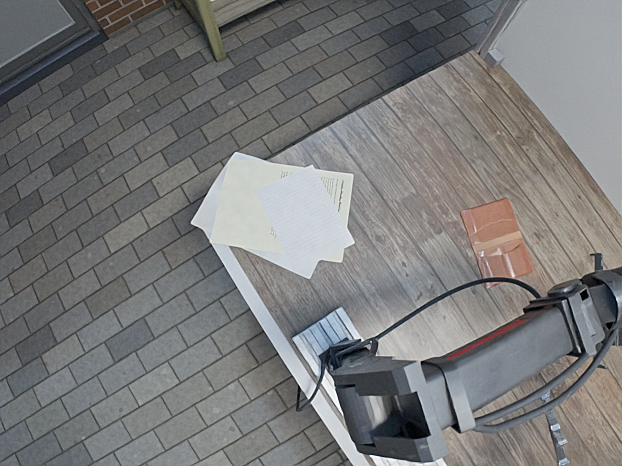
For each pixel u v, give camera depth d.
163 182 1.656
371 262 0.797
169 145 1.707
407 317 0.566
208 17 1.511
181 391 1.439
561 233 0.809
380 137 0.868
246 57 1.818
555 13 0.692
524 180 0.842
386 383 0.288
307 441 1.390
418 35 1.855
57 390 1.431
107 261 1.570
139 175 1.666
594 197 0.831
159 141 1.706
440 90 0.901
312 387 0.739
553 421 0.699
